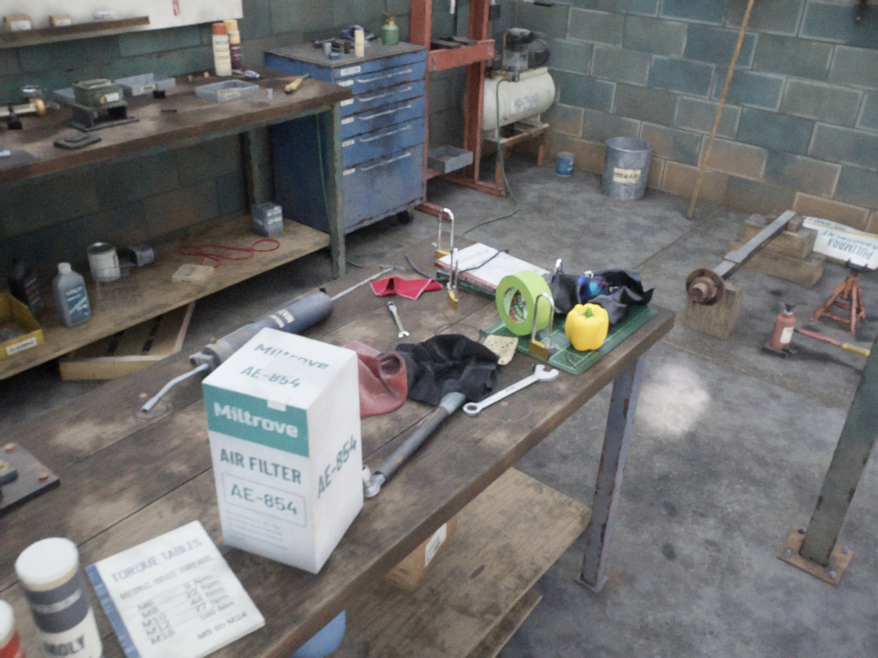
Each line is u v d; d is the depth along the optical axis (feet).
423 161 13.913
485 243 13.858
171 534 3.764
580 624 6.894
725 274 11.008
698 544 7.770
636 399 6.305
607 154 15.805
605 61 16.285
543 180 16.792
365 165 12.765
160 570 3.571
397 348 5.305
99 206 11.162
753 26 14.265
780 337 10.816
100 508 3.939
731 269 11.156
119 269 10.865
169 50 11.187
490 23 14.797
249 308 11.560
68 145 8.265
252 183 12.797
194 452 4.335
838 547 7.762
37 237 10.600
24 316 9.371
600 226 14.704
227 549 3.735
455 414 4.718
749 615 7.040
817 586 7.357
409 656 5.713
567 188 16.416
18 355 9.073
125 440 4.404
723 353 10.915
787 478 8.674
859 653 6.732
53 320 9.779
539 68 16.622
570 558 7.554
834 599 7.230
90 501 3.979
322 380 3.345
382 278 6.244
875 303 12.376
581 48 16.506
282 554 3.640
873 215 14.167
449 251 6.727
